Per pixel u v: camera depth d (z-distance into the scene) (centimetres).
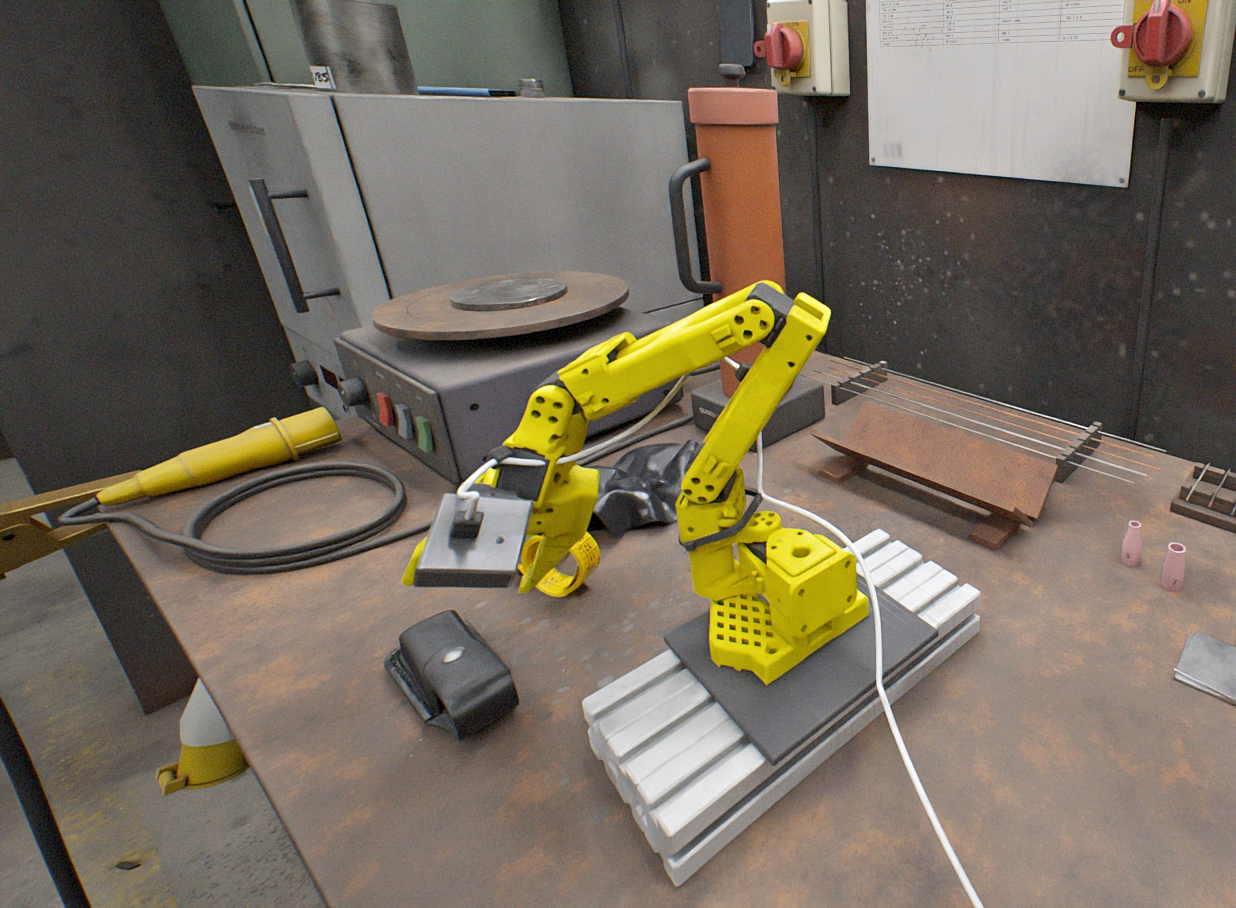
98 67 122.5
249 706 46.5
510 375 70.6
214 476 70.8
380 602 55.4
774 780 39.7
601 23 134.1
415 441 72.4
